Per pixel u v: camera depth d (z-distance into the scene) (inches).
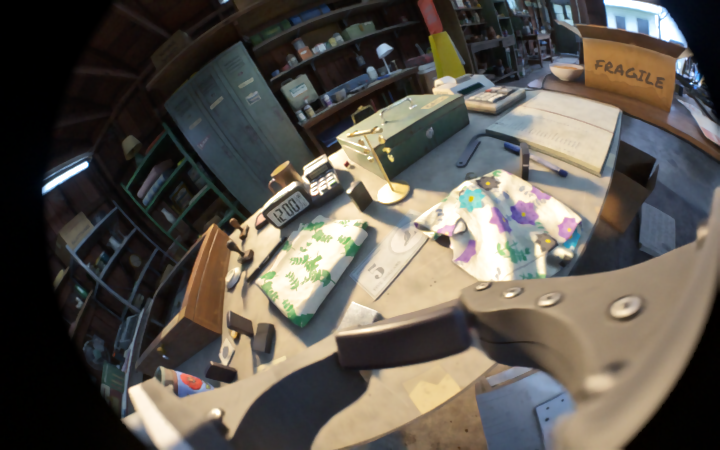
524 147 10.10
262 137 59.92
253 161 61.74
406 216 13.22
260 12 39.00
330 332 9.08
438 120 16.87
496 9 86.02
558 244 6.89
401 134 15.58
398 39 79.70
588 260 24.53
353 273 11.49
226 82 44.18
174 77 35.10
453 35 73.46
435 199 13.34
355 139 18.25
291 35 53.84
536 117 14.53
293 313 9.65
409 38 84.75
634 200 17.61
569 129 11.51
